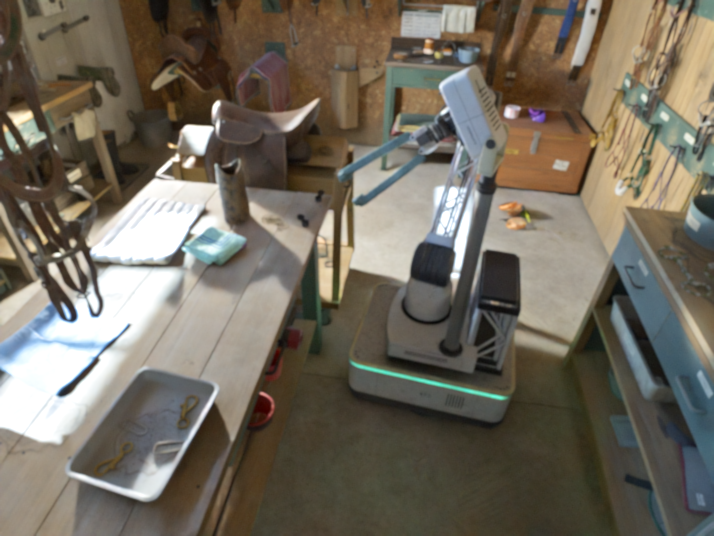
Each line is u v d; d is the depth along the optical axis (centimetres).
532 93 360.7
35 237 65.8
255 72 331.8
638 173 243.0
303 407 193.0
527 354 218.9
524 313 241.6
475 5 328.8
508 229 306.3
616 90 277.0
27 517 79.6
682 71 216.8
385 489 165.6
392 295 208.8
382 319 196.4
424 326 175.8
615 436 170.6
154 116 407.4
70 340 113.9
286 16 353.7
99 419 96.7
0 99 233.8
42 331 116.0
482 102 110.7
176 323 120.4
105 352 111.8
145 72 398.9
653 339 135.4
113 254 138.3
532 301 249.3
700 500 120.9
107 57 360.5
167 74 349.0
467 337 177.4
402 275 264.9
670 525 117.6
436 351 166.1
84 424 95.6
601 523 155.9
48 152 305.7
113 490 81.3
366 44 357.9
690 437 139.0
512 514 158.7
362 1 305.8
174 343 114.8
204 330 118.7
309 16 351.2
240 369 108.9
